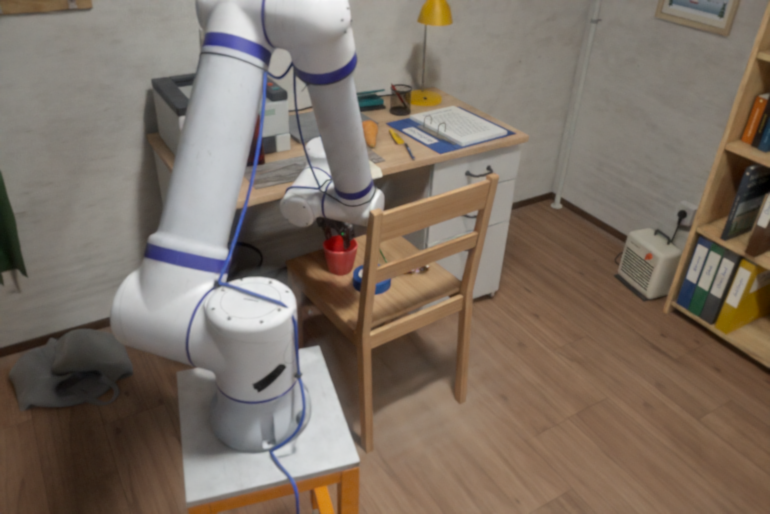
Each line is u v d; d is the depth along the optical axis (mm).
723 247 2383
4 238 2086
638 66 2825
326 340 2442
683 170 2764
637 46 2804
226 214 1205
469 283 1948
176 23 2070
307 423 1259
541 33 2902
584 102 3140
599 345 2476
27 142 2011
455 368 2338
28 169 2051
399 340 2458
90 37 1960
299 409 1230
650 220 2979
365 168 1516
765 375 2366
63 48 1937
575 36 3021
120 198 2254
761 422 2168
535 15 2832
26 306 2266
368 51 2485
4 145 1981
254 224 2597
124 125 2140
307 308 2604
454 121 2348
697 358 2433
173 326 1138
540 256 3001
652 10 2697
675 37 2639
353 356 2372
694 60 2593
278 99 2008
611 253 3046
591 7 2961
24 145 2010
